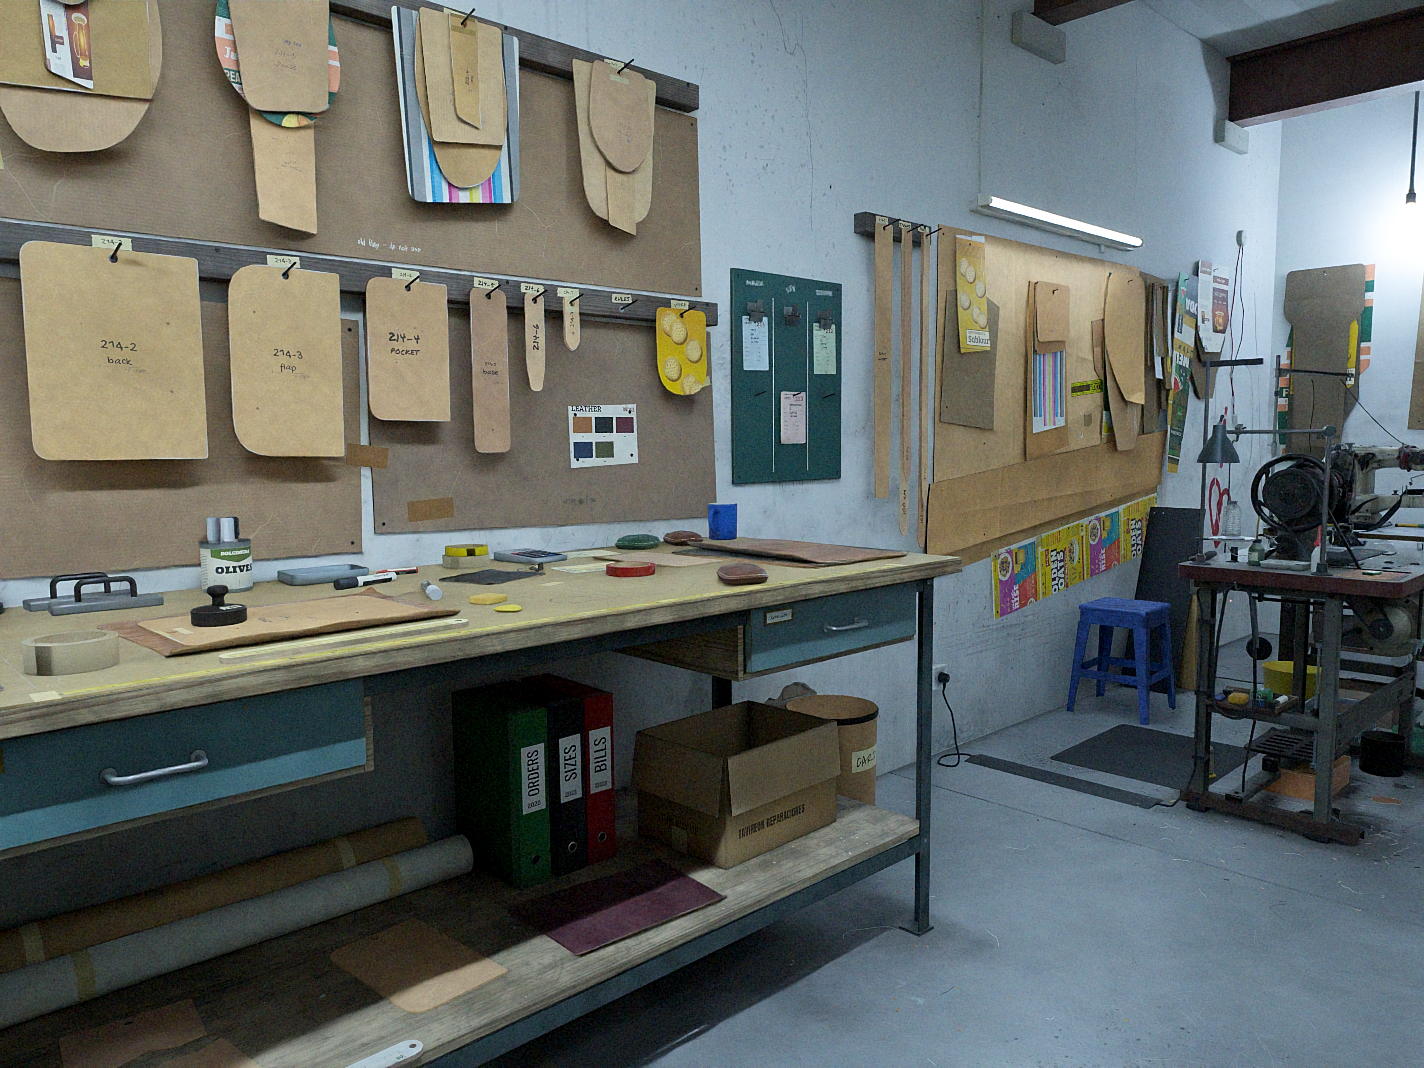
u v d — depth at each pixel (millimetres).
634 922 1879
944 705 3704
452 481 2270
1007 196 3754
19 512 1718
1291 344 5632
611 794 2158
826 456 3132
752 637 1884
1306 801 3180
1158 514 4700
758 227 2881
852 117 3125
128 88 1729
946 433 3581
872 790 2950
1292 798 3207
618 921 1883
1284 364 5672
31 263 1661
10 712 1064
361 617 1544
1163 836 2915
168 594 1829
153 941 1685
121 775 1174
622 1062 1883
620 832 2314
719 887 2027
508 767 2015
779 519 3026
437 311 2160
